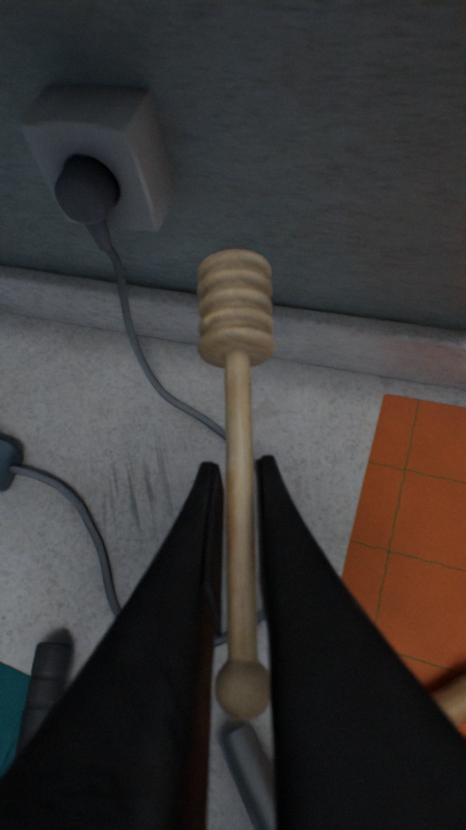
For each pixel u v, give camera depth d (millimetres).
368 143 340
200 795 81
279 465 475
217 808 361
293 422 493
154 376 503
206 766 87
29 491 502
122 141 345
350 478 459
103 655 91
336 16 288
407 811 65
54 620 439
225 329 134
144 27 324
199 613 98
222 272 140
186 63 334
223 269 140
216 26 310
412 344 450
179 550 110
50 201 474
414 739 72
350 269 431
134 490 485
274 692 83
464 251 385
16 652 432
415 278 419
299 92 327
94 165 364
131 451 505
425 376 480
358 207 381
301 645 86
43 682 388
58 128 352
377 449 467
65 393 551
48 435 529
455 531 423
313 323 470
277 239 429
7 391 564
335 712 76
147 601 100
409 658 385
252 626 120
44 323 604
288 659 85
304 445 480
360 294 451
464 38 279
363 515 440
